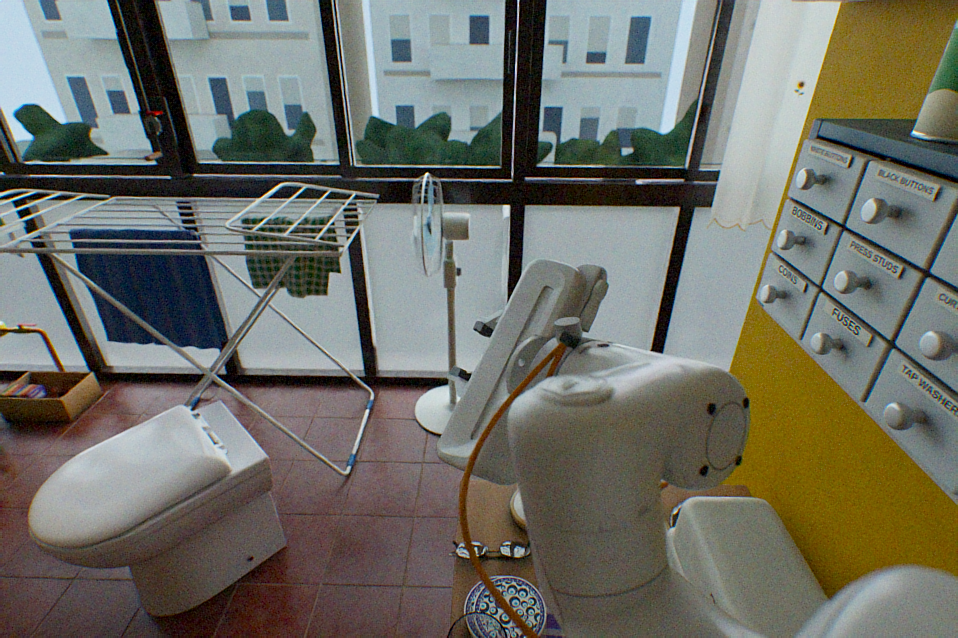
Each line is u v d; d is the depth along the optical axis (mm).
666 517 855
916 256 406
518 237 2057
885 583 136
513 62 1758
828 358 509
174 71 1830
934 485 587
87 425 2157
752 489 986
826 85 785
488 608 691
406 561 1612
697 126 1849
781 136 1772
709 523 503
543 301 430
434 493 1850
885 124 529
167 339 1612
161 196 1994
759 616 421
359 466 1963
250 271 1793
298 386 2404
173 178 1968
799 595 437
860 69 713
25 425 2154
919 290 407
